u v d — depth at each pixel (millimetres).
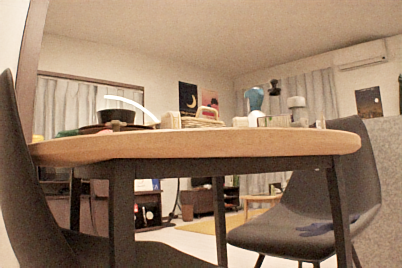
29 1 1580
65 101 3309
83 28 3234
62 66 3304
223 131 346
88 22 3108
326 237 755
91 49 3610
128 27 3360
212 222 3700
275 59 4653
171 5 2944
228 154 411
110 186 392
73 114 3394
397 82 3466
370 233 1341
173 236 3021
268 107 4908
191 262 650
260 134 355
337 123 1154
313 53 4363
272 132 360
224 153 384
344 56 3862
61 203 2727
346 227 621
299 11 3087
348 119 1111
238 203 4710
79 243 720
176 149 345
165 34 3641
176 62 4643
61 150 370
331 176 644
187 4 2944
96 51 3661
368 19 3117
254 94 976
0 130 408
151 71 4278
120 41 3728
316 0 2819
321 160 618
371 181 948
